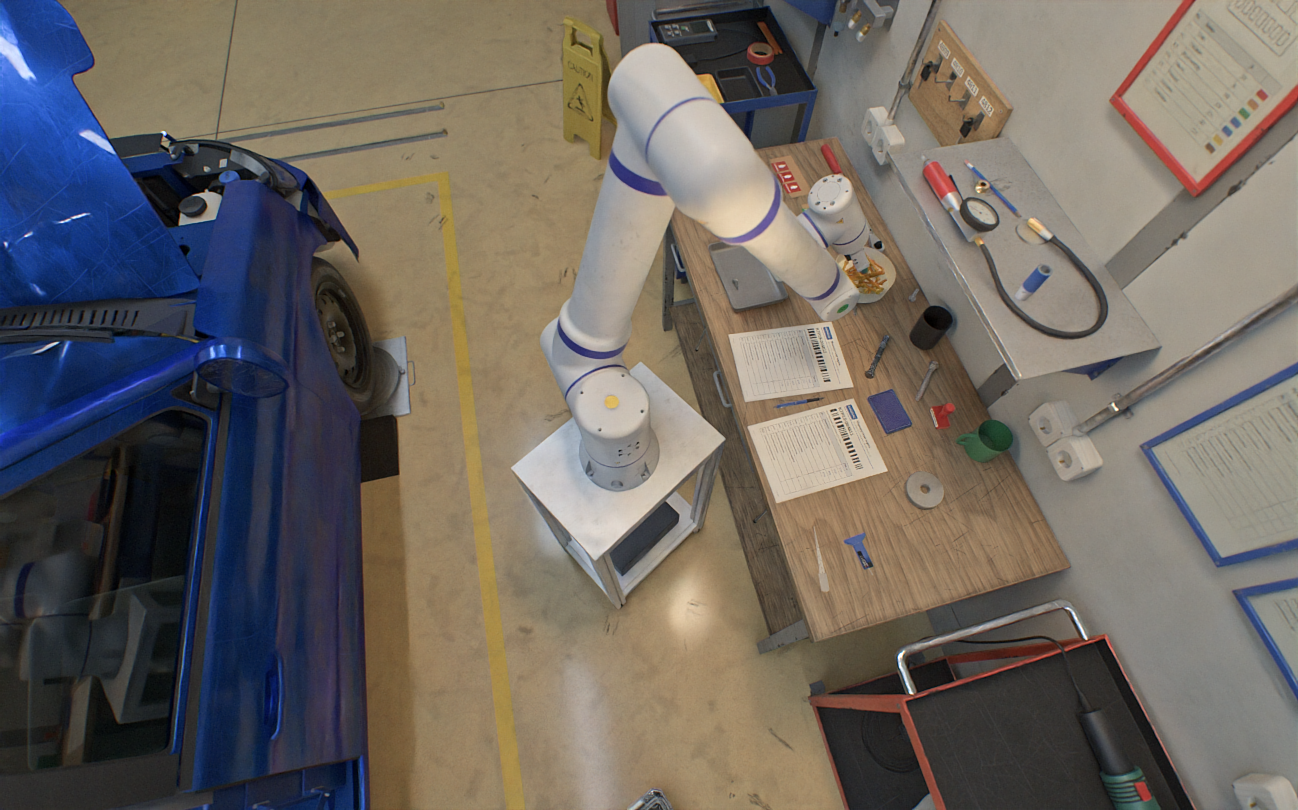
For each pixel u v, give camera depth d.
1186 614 1.083
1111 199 1.055
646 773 1.908
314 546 1.570
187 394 1.322
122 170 1.385
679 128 0.777
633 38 2.746
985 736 1.172
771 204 0.858
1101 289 1.056
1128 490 1.153
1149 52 0.918
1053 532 1.383
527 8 3.792
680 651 2.077
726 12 2.118
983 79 1.265
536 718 1.974
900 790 1.776
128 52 3.538
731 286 1.676
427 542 2.233
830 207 1.248
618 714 1.984
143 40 3.592
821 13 1.826
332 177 3.081
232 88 3.394
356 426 2.065
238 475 1.361
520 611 2.128
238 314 1.540
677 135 0.777
